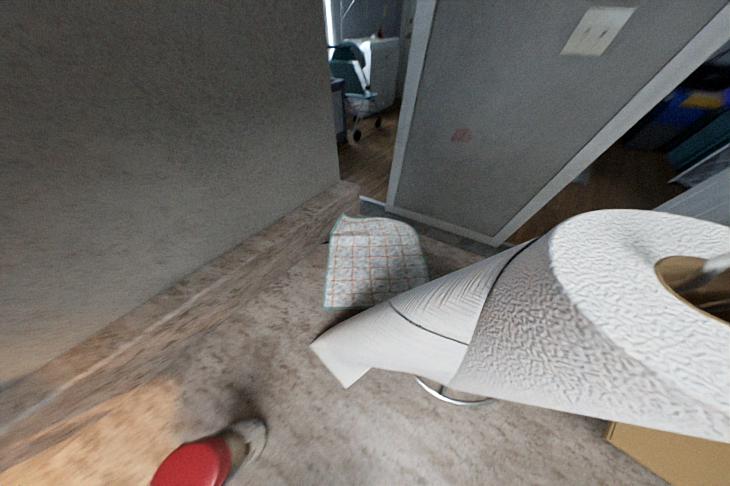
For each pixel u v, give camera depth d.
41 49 0.130
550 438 0.254
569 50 0.742
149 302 0.266
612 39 0.685
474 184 1.300
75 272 0.201
